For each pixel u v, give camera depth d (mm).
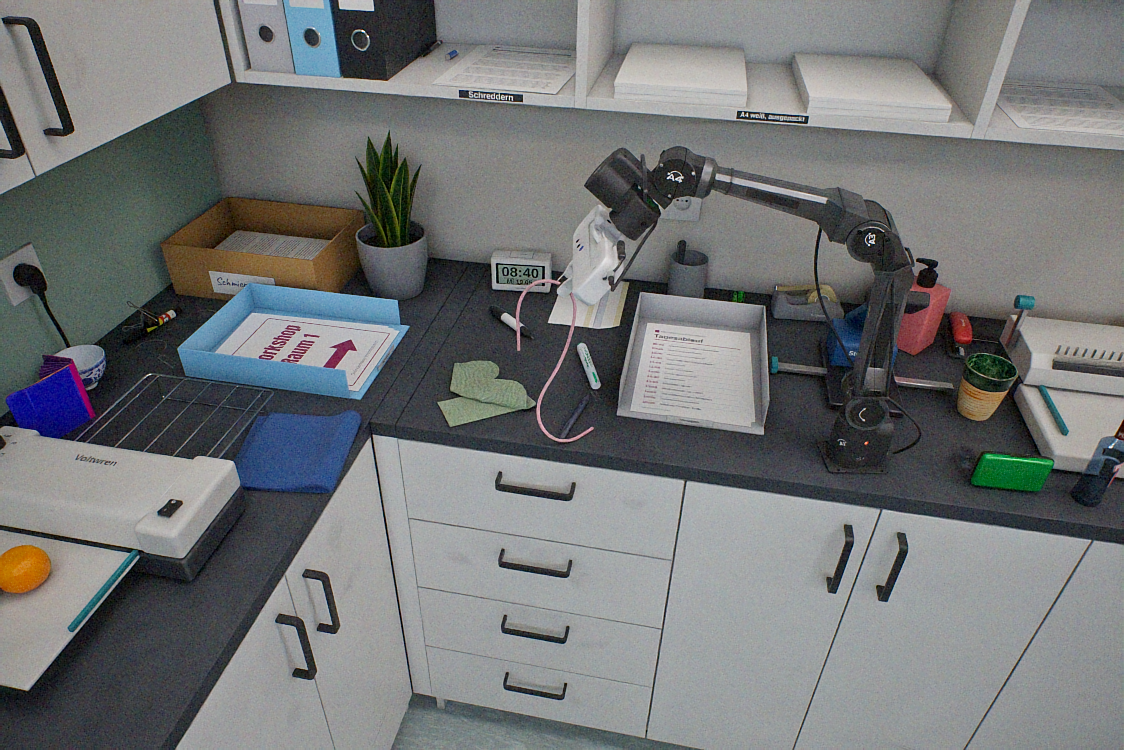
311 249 1754
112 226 1519
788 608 1393
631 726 1708
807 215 1034
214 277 1626
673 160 1019
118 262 1547
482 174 1694
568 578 1463
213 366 1398
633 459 1262
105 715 883
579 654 1593
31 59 935
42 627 921
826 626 1401
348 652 1371
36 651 895
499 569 1487
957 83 1257
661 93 1216
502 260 1664
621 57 1460
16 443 1116
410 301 1666
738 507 1277
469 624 1607
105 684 915
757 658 1490
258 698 1063
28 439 1124
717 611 1435
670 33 1448
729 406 1373
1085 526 1164
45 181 1350
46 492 1036
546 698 1709
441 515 1430
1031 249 1557
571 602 1502
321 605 1231
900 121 1168
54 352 1417
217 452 1255
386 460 1378
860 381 1149
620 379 1338
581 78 1223
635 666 1580
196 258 1606
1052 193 1489
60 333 1388
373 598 1462
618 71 1375
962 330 1516
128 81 1096
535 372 1457
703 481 1259
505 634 1603
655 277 1756
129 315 1597
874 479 1232
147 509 1014
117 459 1092
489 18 1495
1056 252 1551
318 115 1690
